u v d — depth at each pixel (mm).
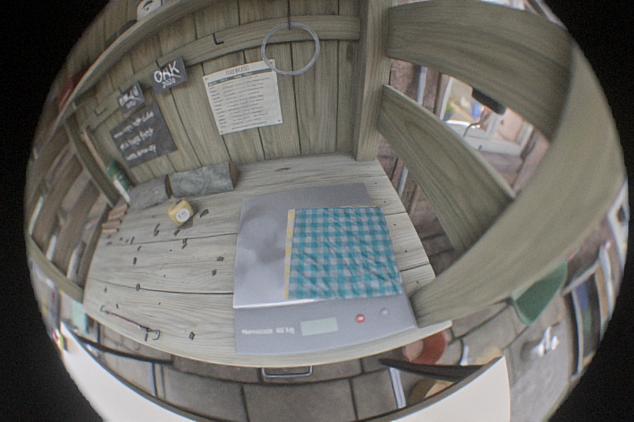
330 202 425
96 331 497
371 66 364
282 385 770
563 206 54
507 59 83
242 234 371
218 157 567
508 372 556
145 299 290
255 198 437
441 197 280
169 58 254
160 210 478
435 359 677
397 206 476
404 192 927
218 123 472
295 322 278
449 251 1319
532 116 86
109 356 468
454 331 910
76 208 254
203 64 323
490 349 748
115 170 395
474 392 141
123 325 224
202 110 427
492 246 135
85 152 273
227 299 323
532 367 455
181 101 381
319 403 695
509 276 110
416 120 307
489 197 176
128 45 125
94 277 276
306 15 284
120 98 237
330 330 269
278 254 343
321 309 293
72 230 222
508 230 114
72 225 224
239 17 253
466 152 204
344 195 439
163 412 97
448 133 232
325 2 258
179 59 255
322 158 613
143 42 174
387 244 351
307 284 304
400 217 452
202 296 321
